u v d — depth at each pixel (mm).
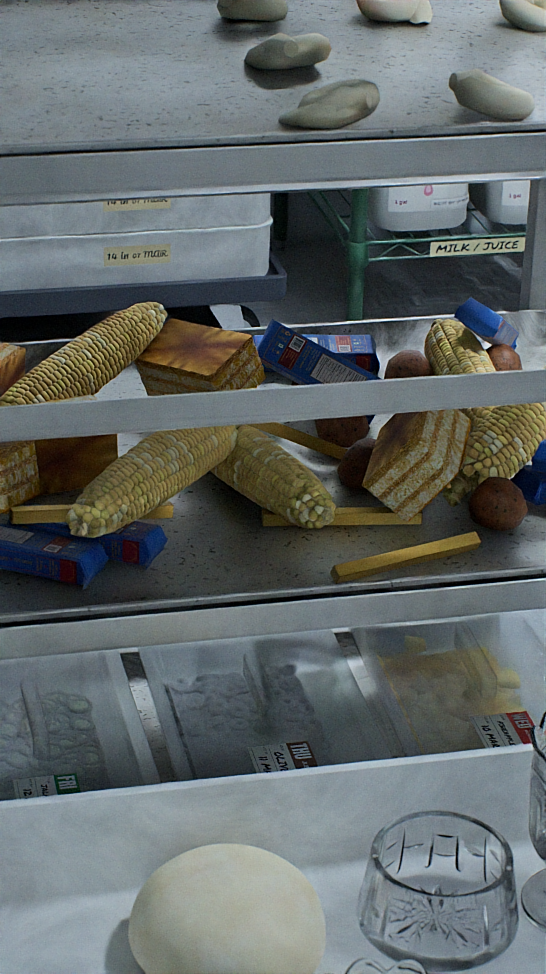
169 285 3010
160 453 1454
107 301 3001
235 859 1299
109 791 1323
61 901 1347
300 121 1317
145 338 1662
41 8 1588
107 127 1319
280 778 1342
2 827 1312
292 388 1303
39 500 1546
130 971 1289
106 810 1323
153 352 1676
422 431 1483
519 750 1376
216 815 1344
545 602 1423
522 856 1404
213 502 1550
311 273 3461
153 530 1454
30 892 1341
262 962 1244
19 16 1565
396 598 1395
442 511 1545
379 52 1496
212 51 1488
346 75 1440
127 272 3011
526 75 1450
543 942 1323
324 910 1347
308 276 3448
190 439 1472
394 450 1483
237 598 1377
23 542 1431
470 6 1625
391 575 1456
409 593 1395
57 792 1577
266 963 1244
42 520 1446
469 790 1381
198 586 1436
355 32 1545
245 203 3001
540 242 1823
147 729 1845
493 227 3660
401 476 1482
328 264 3501
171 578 1445
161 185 1221
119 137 1301
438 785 1373
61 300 2984
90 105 1361
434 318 1822
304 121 1315
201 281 3021
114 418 1286
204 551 1481
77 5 1599
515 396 1341
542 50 1511
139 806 1328
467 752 1372
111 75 1426
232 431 1511
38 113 1343
